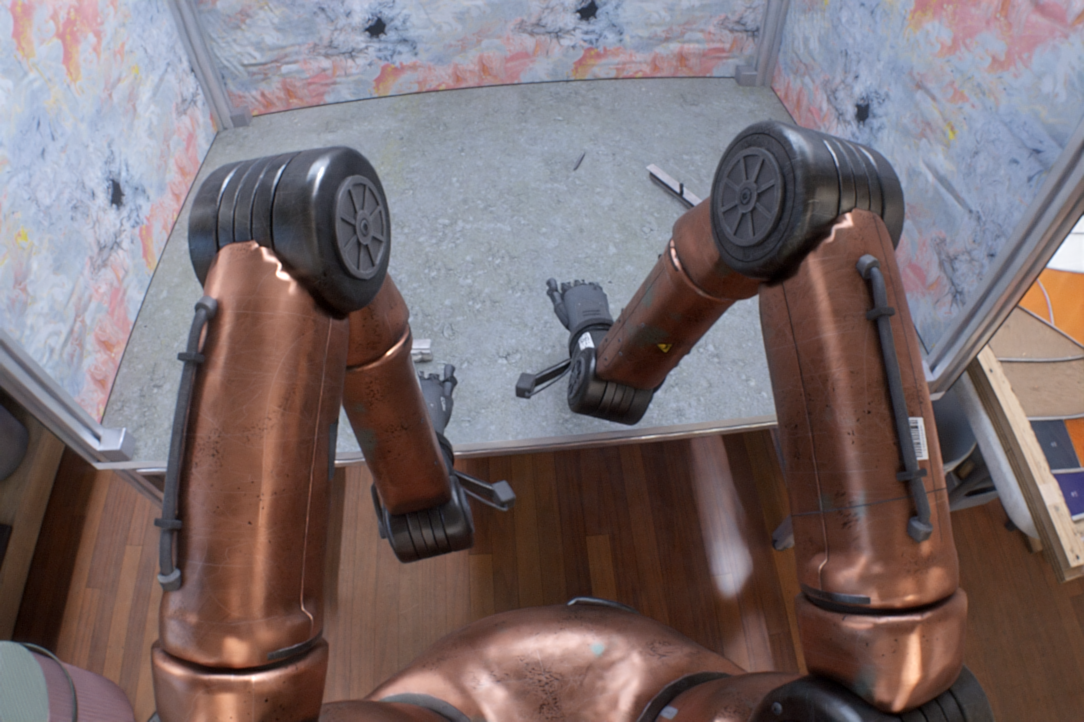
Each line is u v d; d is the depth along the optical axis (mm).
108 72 845
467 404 834
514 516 1506
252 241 295
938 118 751
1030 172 591
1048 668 1160
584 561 1431
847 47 957
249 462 270
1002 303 645
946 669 245
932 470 273
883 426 275
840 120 1033
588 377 575
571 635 465
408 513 511
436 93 1315
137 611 1346
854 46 934
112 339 873
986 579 1318
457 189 1104
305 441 298
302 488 294
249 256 293
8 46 610
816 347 304
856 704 251
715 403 822
